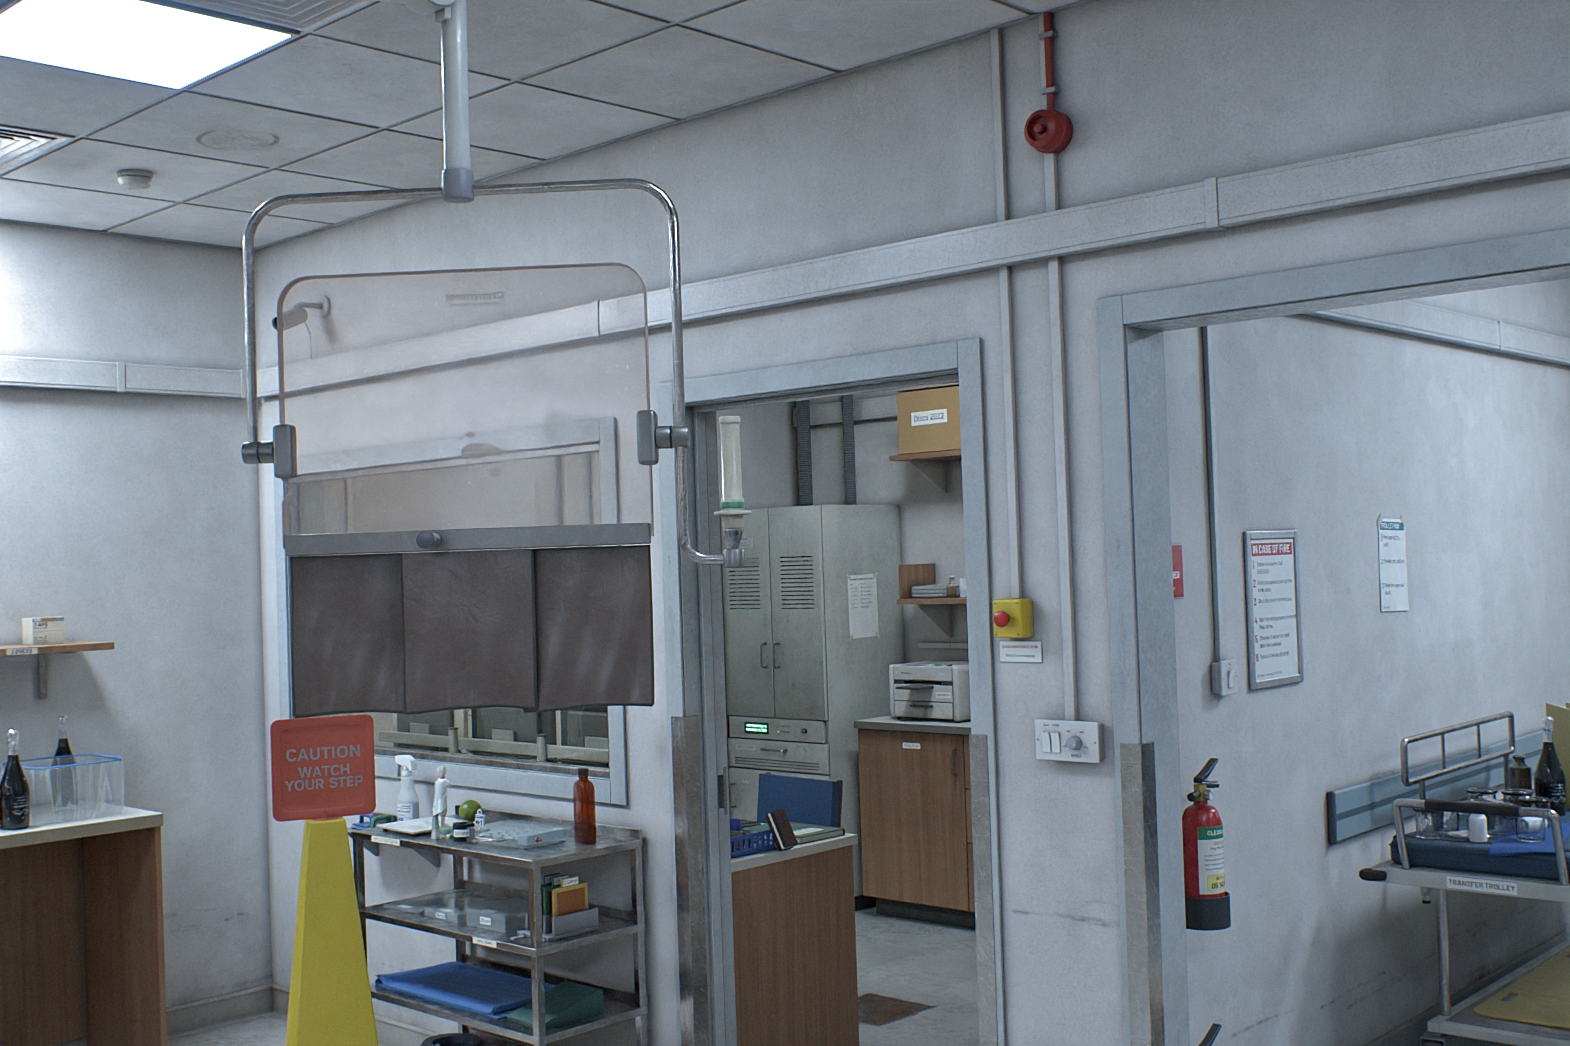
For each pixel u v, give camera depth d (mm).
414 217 5558
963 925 7276
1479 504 5868
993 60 3907
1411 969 5277
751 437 8252
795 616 7712
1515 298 6230
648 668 2641
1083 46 3755
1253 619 4558
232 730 6144
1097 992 3740
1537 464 6331
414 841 4849
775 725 7800
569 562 2649
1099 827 3736
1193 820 4120
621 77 4214
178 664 5999
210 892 6051
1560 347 6442
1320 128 3368
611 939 4884
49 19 3603
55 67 3957
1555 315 6560
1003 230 3851
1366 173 3252
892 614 7968
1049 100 3792
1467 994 5605
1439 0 3198
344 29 3767
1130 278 3675
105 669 5799
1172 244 3602
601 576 2650
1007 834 3909
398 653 2665
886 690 7911
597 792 4906
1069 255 3778
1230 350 4551
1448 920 5513
